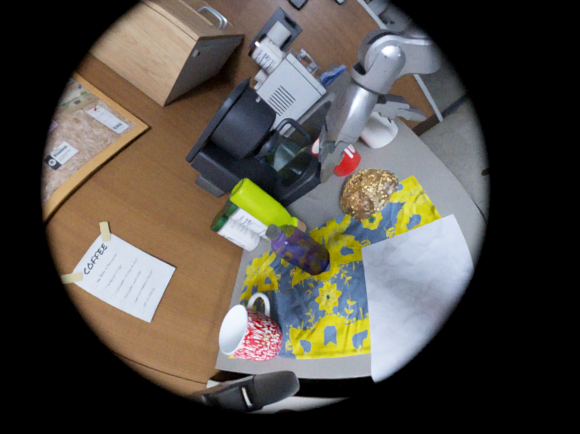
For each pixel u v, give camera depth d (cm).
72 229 38.5
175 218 58.3
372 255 30.4
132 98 70.9
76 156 45.6
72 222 39.2
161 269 47.6
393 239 29.1
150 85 74.1
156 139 69.0
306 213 51.8
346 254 34.6
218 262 60.0
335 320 28.7
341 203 39.7
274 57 90.3
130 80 73.3
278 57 90.5
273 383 12.3
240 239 60.1
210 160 53.1
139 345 35.7
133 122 64.0
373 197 34.1
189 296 48.9
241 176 57.6
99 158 49.6
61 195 38.5
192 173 72.1
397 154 38.3
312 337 29.7
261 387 12.1
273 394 11.8
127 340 34.7
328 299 32.0
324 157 31.7
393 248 28.3
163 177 63.0
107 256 41.0
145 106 73.5
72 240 37.4
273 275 47.3
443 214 24.9
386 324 22.7
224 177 56.1
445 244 22.5
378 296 25.8
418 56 18.9
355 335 24.9
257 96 48.9
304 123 99.0
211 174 56.0
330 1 100.8
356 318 26.4
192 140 81.6
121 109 62.7
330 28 110.9
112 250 42.4
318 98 96.1
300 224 47.4
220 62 116.3
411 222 28.3
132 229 48.3
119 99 66.3
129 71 70.9
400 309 22.5
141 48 64.8
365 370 20.8
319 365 25.9
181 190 65.0
